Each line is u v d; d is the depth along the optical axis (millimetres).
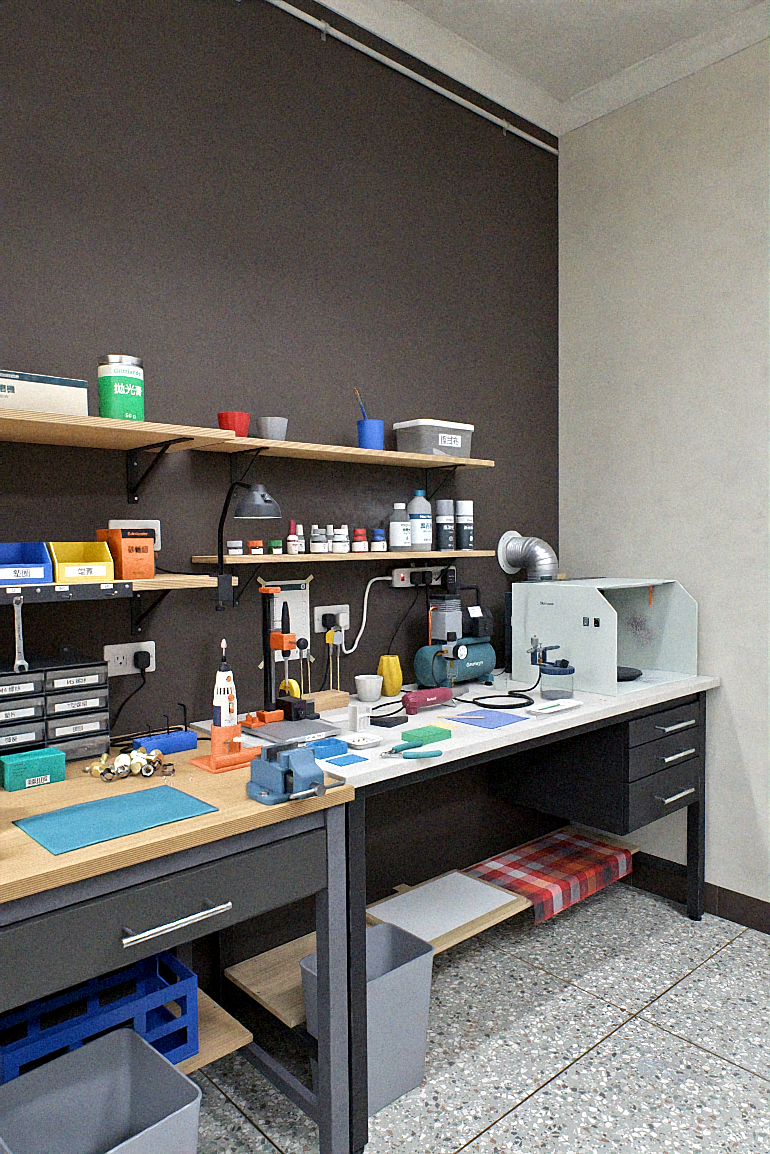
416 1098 1671
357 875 1492
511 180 2627
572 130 2742
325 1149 1395
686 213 2450
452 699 2011
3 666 1530
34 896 1040
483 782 2612
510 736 1741
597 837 2681
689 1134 1562
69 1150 1331
